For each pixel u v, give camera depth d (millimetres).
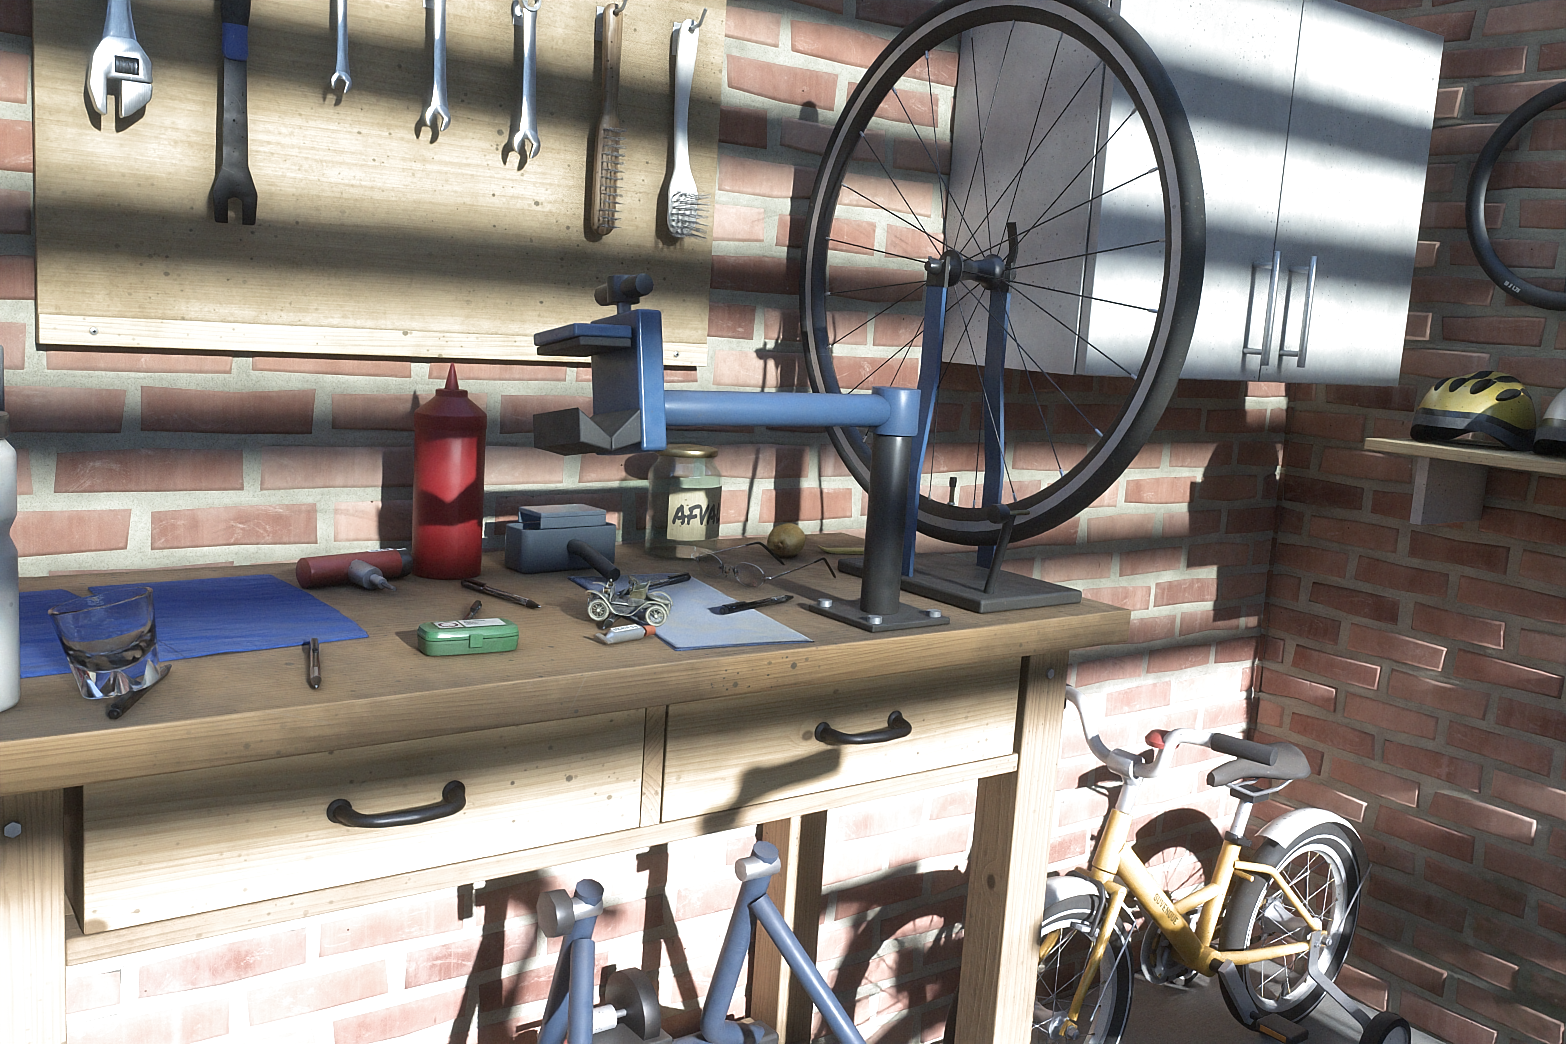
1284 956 2528
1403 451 2219
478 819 1225
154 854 1063
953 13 1666
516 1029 1884
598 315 1762
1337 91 2139
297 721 1065
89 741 978
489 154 1642
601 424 1269
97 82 1353
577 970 1587
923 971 2354
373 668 1182
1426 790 2526
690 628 1393
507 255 1676
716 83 1810
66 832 1097
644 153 1764
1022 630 1538
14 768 952
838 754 1468
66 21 1362
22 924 1013
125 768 995
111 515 1477
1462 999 2483
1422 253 2492
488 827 1232
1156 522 2531
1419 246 2496
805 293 1918
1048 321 1948
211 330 1485
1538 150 2330
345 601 1419
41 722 988
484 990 1844
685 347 1842
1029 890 1688
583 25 1687
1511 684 2396
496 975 1856
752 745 1396
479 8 1606
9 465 983
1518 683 2386
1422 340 2501
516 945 1864
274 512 1580
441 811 1154
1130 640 2538
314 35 1503
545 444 1254
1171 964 2380
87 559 1472
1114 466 1495
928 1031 2383
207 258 1475
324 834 1142
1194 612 2644
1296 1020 2503
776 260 1937
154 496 1502
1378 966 2613
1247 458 2661
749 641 1356
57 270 1393
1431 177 2474
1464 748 2466
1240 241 2057
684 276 1828
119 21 1360
